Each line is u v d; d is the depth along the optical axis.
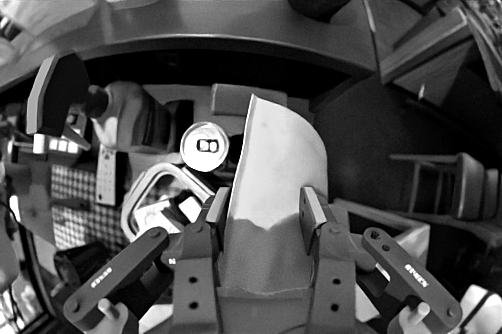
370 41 0.175
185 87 0.364
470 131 1.452
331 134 1.335
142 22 0.156
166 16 0.158
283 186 0.117
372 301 0.059
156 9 0.157
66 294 1.146
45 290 1.102
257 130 0.126
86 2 0.129
